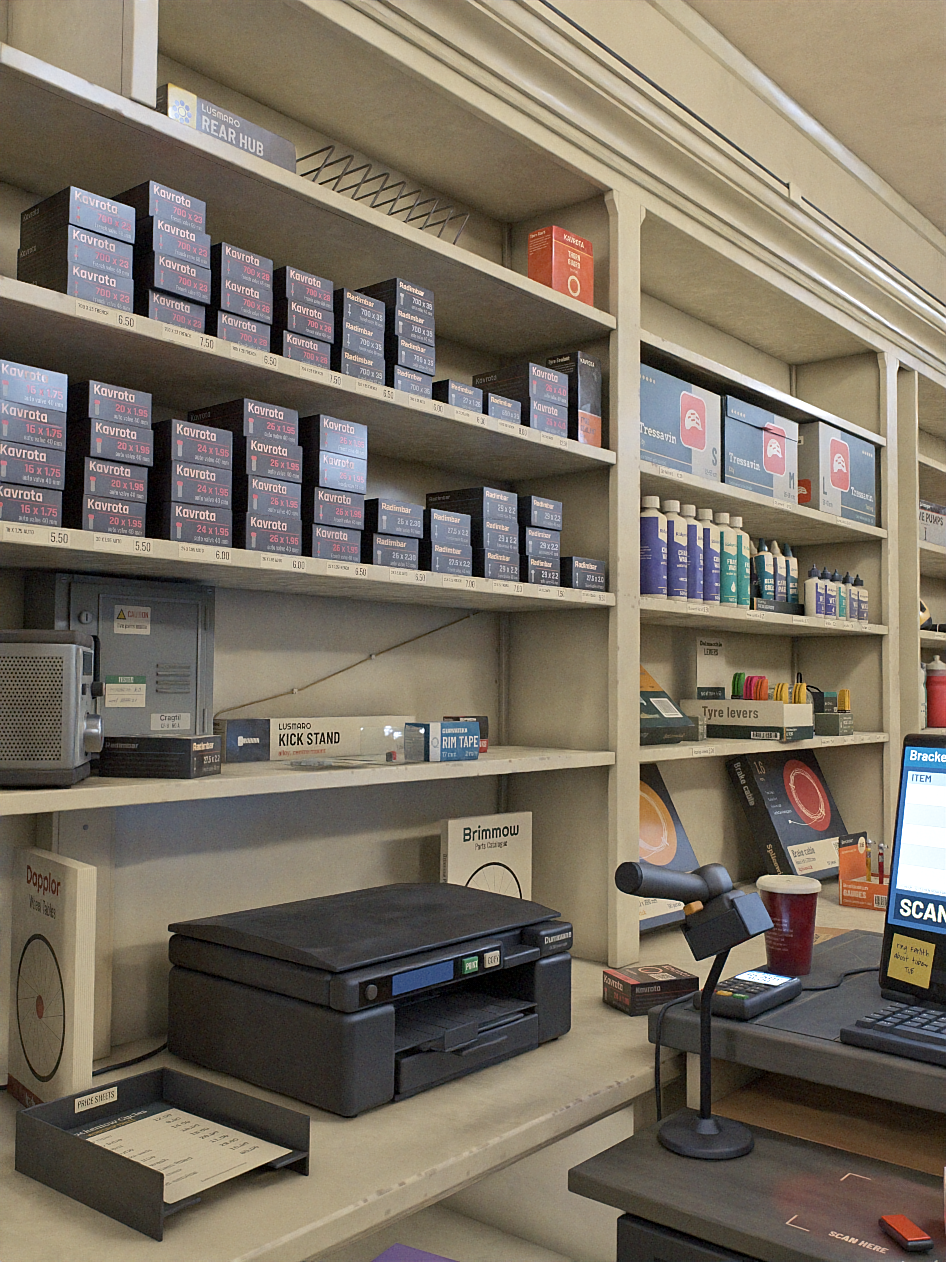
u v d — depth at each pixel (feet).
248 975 4.542
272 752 5.540
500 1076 4.695
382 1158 3.873
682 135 6.763
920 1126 4.680
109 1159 3.439
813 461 8.823
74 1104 3.917
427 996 5.123
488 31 5.592
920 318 9.893
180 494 4.396
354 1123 4.180
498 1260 5.045
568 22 5.826
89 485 4.135
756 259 8.020
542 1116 4.266
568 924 5.225
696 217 7.331
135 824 5.176
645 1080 4.784
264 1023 4.468
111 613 4.805
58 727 3.978
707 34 9.381
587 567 6.458
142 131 4.327
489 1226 5.361
